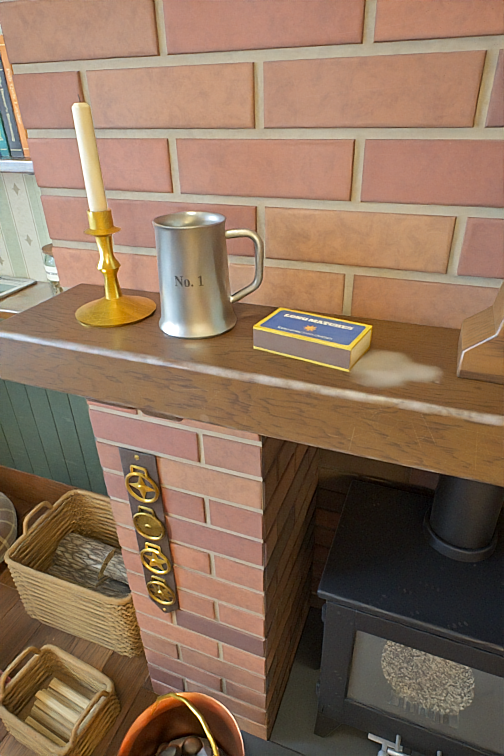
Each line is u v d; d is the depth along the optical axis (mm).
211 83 547
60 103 625
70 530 1756
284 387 475
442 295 565
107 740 1277
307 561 1403
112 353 539
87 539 1700
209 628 1099
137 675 1420
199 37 529
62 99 621
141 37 551
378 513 1123
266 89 529
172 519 957
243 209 603
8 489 2069
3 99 1025
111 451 926
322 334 502
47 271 1215
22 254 1434
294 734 1280
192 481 880
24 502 2048
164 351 534
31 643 1511
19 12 588
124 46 562
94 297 687
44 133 659
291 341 506
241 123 555
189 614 1104
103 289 716
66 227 714
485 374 457
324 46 495
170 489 920
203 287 535
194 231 505
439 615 899
